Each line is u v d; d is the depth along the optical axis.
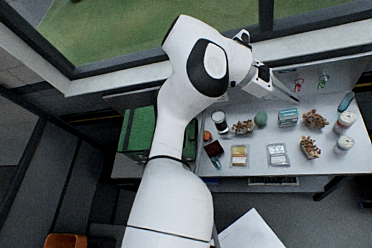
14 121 1.563
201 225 0.238
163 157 0.329
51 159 1.411
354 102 0.894
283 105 0.995
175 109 0.403
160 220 0.226
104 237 1.406
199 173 0.976
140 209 0.243
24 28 0.953
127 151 0.931
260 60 0.847
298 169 0.845
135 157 0.994
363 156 0.791
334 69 0.820
